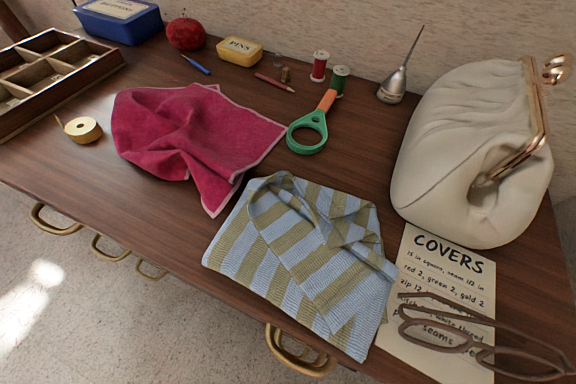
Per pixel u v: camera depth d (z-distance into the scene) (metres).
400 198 0.263
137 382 0.731
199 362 0.767
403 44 0.401
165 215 0.272
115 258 0.505
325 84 0.434
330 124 0.373
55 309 0.827
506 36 0.342
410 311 0.228
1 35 0.926
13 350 0.758
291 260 0.235
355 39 0.426
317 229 0.242
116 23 0.435
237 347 0.794
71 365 0.745
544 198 0.314
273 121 0.366
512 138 0.204
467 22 0.348
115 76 0.413
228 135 0.344
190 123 0.309
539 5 0.307
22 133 0.329
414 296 0.225
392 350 0.210
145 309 0.842
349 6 0.392
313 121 0.375
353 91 0.426
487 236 0.230
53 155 0.311
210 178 0.267
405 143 0.317
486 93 0.264
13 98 0.360
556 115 0.389
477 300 0.237
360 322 0.213
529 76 0.242
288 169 0.319
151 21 0.478
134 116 0.324
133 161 0.285
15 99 0.359
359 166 0.328
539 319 0.231
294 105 0.395
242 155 0.322
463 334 0.185
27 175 0.291
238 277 0.221
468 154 0.214
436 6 0.348
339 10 0.402
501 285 0.248
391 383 0.199
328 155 0.337
